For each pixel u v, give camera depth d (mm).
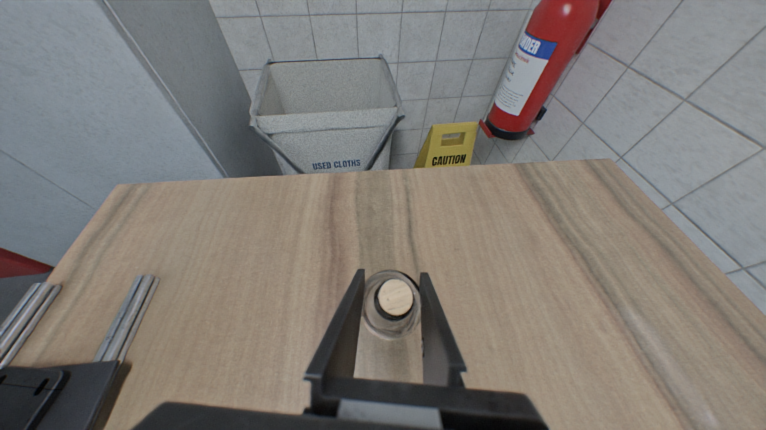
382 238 408
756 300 416
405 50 869
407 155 1283
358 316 114
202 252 388
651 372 300
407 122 1116
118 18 393
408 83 968
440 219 433
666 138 510
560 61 632
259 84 696
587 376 297
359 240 405
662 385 293
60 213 686
